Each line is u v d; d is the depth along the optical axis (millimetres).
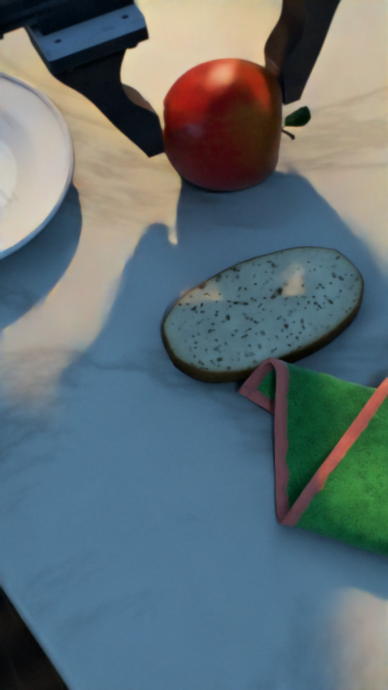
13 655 662
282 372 406
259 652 381
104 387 429
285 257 438
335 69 500
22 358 437
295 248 440
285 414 409
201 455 415
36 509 407
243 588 391
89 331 441
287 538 399
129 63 506
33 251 460
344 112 489
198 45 509
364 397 411
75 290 450
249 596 390
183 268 454
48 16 380
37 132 472
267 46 449
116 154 482
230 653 381
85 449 418
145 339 439
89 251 459
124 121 424
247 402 425
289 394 407
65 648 383
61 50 377
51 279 453
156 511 405
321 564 394
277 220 463
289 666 378
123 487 410
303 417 409
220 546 398
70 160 458
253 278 434
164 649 382
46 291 451
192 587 392
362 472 399
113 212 468
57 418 424
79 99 497
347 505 389
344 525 386
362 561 394
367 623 384
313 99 492
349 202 466
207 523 403
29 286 452
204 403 425
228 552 397
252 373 417
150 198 470
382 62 501
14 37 515
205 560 396
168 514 405
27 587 394
